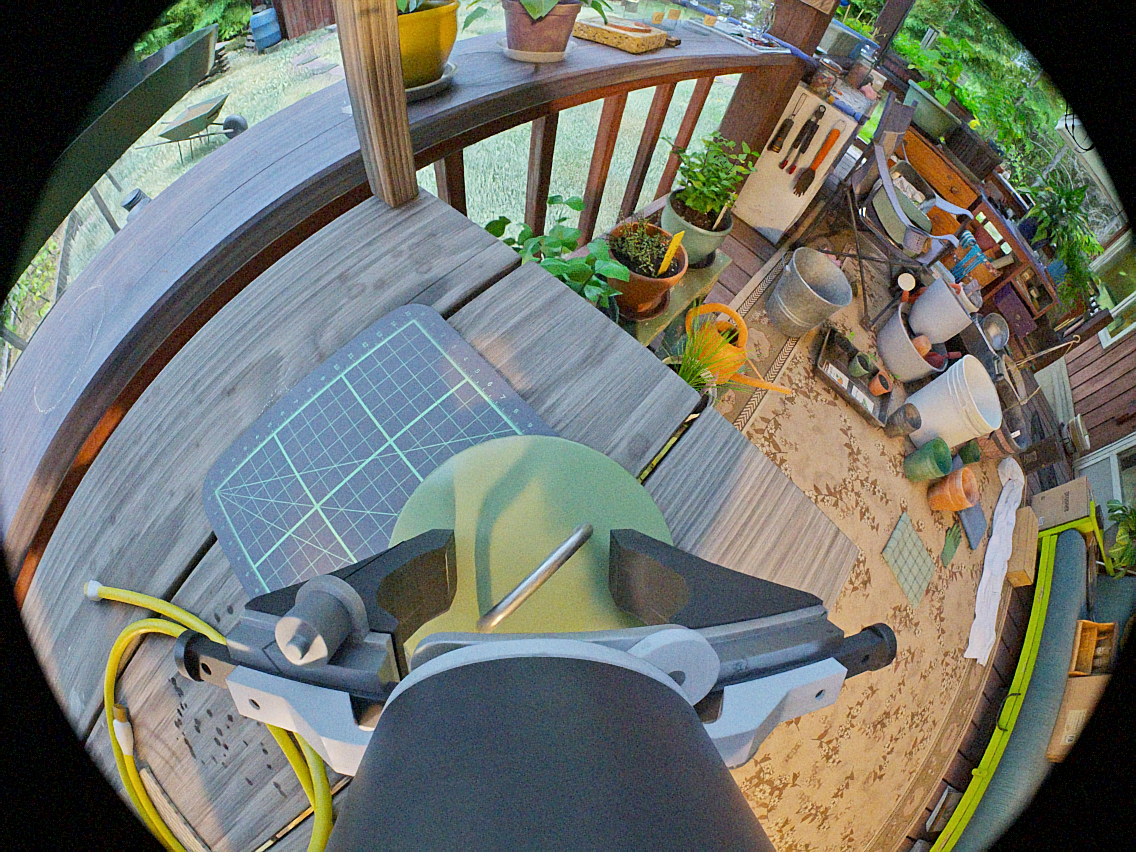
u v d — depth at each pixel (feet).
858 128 3.462
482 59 1.210
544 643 0.169
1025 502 4.268
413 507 0.528
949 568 3.529
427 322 0.692
